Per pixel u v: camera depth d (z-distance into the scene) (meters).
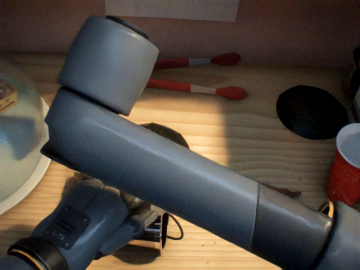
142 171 0.465
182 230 0.696
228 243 0.751
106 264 0.714
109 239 0.557
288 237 0.456
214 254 0.738
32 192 0.774
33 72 0.926
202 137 0.867
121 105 0.482
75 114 0.468
